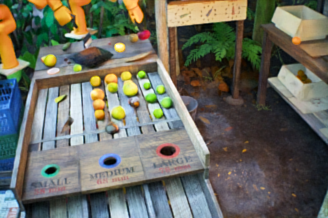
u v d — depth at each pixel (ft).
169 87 6.130
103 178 4.513
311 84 8.782
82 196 4.502
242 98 10.924
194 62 11.771
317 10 9.338
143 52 7.762
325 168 8.059
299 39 7.921
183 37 12.767
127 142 5.151
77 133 5.398
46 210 4.602
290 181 7.784
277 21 8.834
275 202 7.277
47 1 6.906
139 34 7.428
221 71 11.580
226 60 11.817
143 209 4.648
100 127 5.513
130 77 6.721
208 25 13.502
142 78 6.849
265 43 9.423
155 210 4.637
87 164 4.760
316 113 8.575
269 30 8.926
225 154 8.744
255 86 11.419
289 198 7.342
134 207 4.670
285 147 8.841
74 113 5.897
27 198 4.222
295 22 8.146
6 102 8.614
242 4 9.101
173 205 4.696
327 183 7.627
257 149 8.841
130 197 4.789
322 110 8.677
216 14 9.095
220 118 10.117
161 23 8.713
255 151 8.778
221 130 9.618
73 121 5.666
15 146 8.225
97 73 6.795
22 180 4.461
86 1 8.571
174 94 5.798
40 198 4.241
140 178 4.491
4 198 7.239
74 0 8.344
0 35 6.853
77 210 4.618
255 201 7.346
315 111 8.624
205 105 10.753
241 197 7.474
